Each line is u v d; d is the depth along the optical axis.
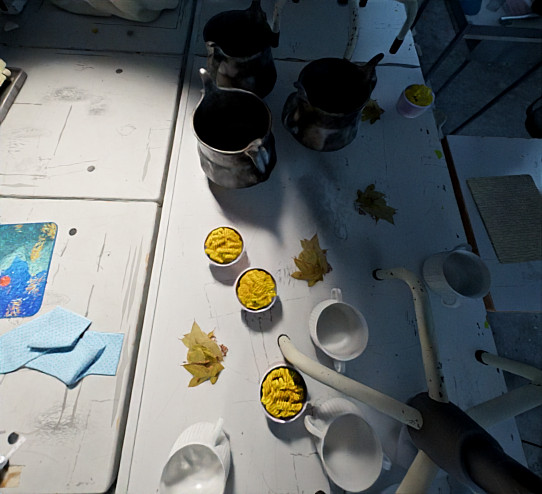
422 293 0.351
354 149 0.598
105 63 0.636
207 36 0.504
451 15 0.845
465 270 0.486
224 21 0.523
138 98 0.603
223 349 0.440
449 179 0.582
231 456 0.390
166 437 0.394
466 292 0.466
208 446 0.336
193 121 0.419
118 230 0.491
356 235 0.524
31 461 0.367
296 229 0.522
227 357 0.436
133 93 0.608
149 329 0.439
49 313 0.431
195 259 0.491
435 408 0.290
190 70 0.650
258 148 0.385
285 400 0.370
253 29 0.541
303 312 0.467
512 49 0.877
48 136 0.555
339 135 0.495
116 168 0.537
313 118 0.468
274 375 0.384
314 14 0.759
